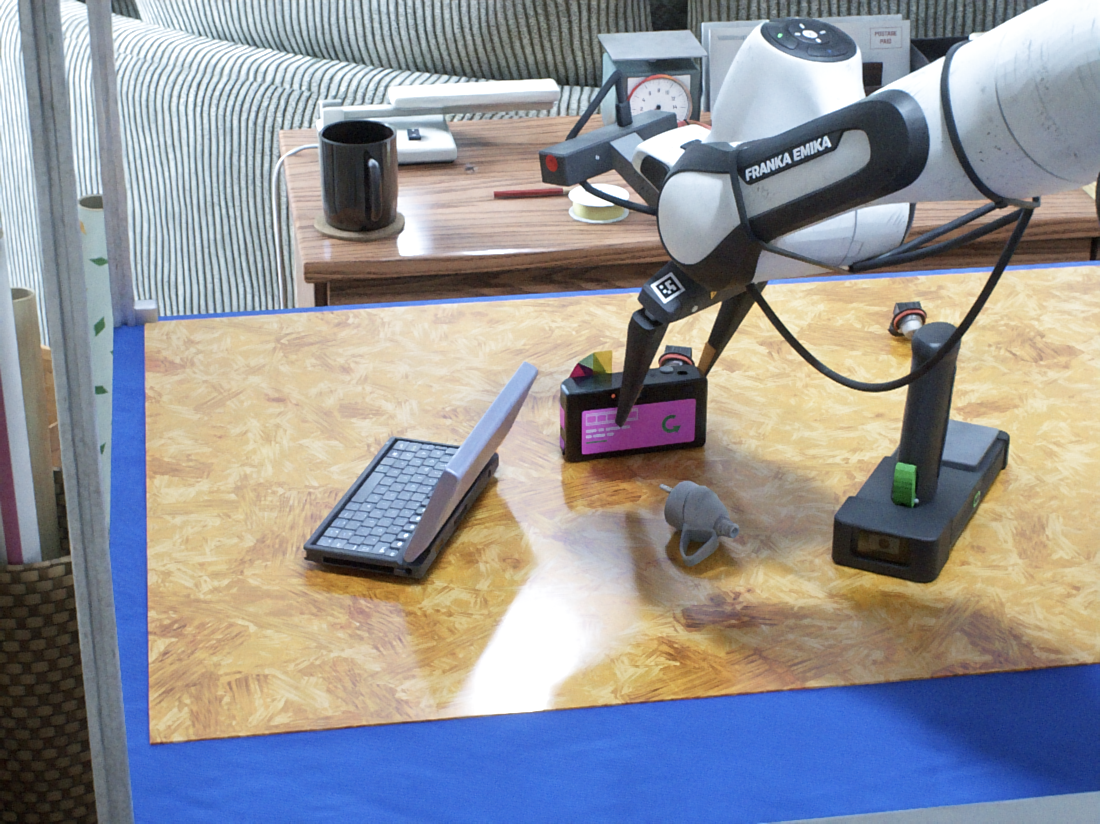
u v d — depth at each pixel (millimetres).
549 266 2422
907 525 1701
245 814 1448
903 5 2917
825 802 1462
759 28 1626
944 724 1541
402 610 1664
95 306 2350
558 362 2039
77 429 1258
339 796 1466
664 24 3127
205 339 2079
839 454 1884
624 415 1839
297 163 2636
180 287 3242
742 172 1517
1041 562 1729
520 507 1802
